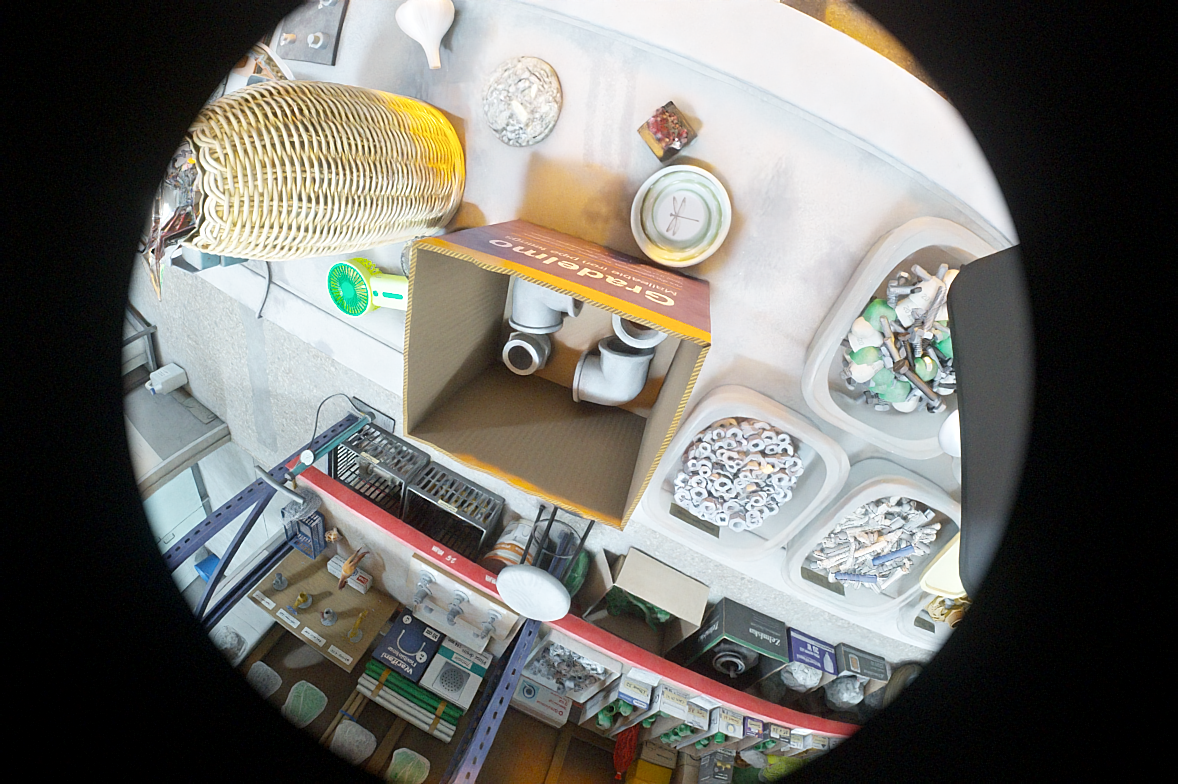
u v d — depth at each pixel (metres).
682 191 0.381
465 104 0.410
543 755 1.646
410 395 0.357
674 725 1.360
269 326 1.834
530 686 1.623
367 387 1.791
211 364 2.150
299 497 1.368
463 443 0.385
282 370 1.940
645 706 1.370
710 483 0.454
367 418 1.798
